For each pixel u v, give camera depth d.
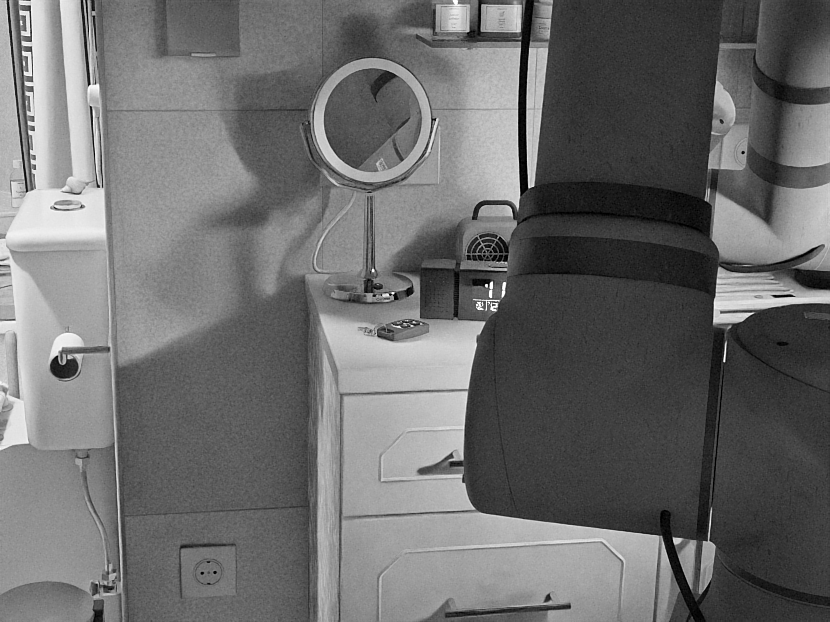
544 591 1.703
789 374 0.928
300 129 1.792
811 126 1.310
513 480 0.987
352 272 1.915
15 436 2.467
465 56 1.923
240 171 1.915
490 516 1.661
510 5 1.833
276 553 2.091
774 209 1.389
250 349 1.992
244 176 1.918
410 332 1.683
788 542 0.954
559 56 1.035
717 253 1.021
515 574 1.690
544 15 1.829
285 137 1.912
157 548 2.056
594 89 1.005
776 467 0.936
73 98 2.835
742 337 0.975
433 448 1.623
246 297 1.969
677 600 1.179
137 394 1.982
